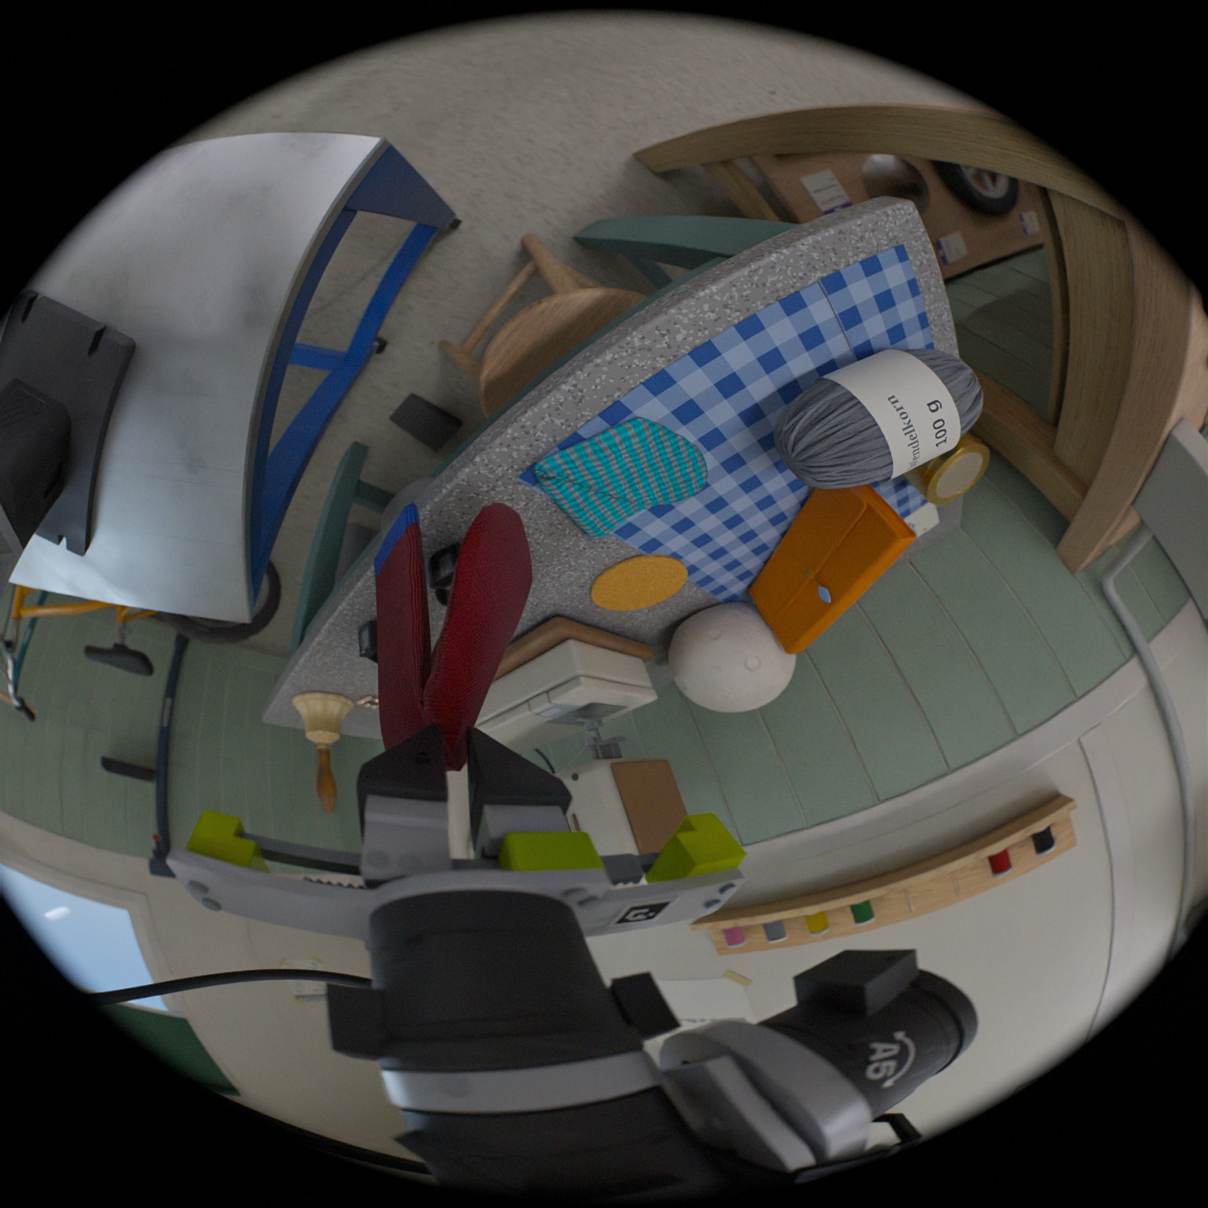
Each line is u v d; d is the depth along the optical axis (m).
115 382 0.070
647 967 0.491
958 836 0.338
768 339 0.191
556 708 0.387
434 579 0.277
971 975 0.207
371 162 0.053
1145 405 0.089
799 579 0.359
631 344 0.184
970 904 0.279
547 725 0.441
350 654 0.376
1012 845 0.276
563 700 0.379
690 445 0.251
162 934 0.392
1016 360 0.403
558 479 0.246
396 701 0.183
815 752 0.498
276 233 0.064
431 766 0.117
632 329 0.181
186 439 0.124
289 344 0.136
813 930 0.356
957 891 0.280
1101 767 0.235
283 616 1.306
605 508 0.280
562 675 0.380
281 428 0.727
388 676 0.196
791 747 0.521
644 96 0.206
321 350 0.483
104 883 0.334
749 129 0.161
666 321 0.174
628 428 0.224
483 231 0.488
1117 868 0.144
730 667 0.410
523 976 0.052
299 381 0.647
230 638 0.788
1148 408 0.087
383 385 0.741
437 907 0.065
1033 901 0.219
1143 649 0.225
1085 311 0.100
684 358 0.197
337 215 0.074
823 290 0.160
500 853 0.095
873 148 0.098
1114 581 0.282
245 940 0.645
